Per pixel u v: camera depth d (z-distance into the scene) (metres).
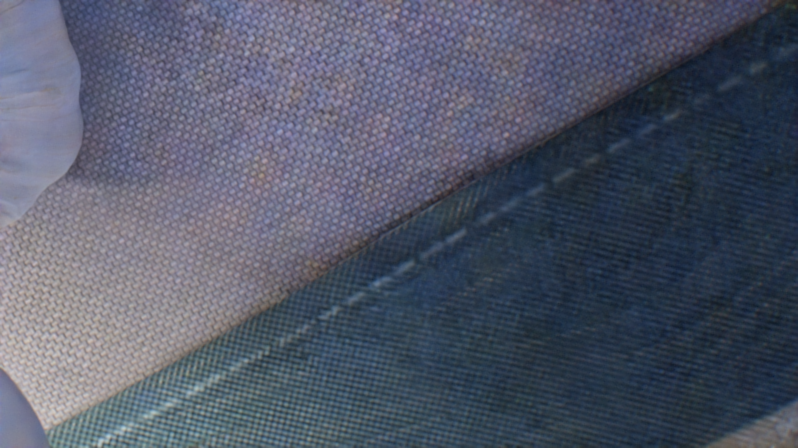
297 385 0.351
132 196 0.355
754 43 0.319
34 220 0.361
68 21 0.352
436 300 0.342
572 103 0.331
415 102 0.338
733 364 0.331
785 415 0.330
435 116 0.338
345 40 0.339
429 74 0.337
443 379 0.345
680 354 0.333
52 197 0.359
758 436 0.332
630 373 0.336
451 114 0.337
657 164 0.327
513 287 0.338
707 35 0.323
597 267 0.334
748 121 0.322
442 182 0.340
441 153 0.339
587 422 0.340
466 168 0.338
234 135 0.348
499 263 0.338
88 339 0.363
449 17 0.334
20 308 0.365
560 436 0.342
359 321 0.346
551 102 0.332
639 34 0.326
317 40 0.341
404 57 0.337
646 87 0.325
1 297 0.365
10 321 0.366
